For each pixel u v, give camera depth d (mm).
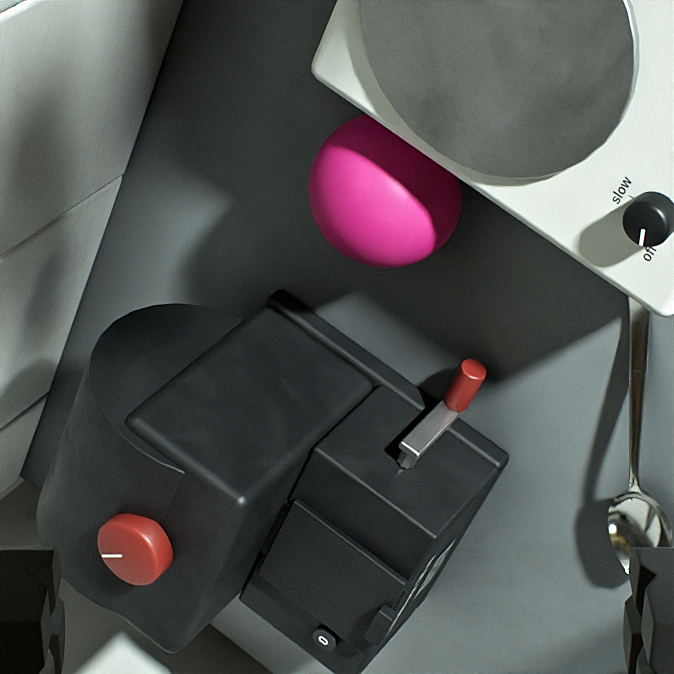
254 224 866
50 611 236
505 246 798
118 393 804
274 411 819
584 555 855
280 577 855
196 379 817
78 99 795
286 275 871
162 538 806
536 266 795
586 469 831
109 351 818
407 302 840
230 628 1009
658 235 683
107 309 944
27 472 1038
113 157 866
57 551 238
